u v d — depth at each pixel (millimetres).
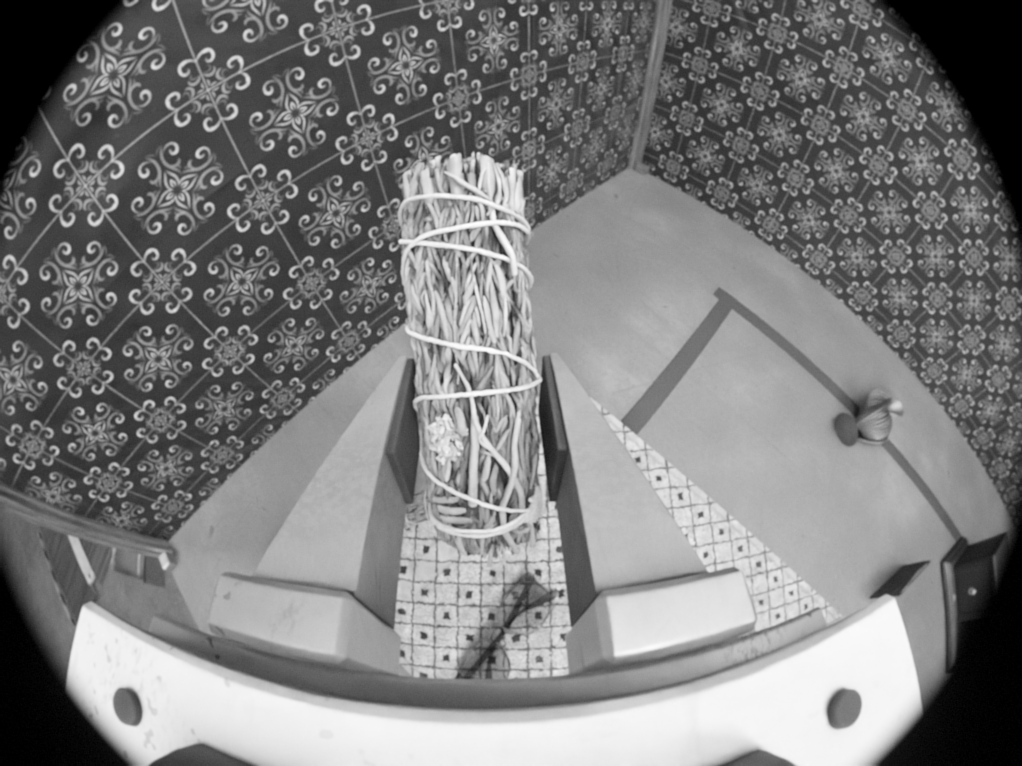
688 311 503
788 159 434
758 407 427
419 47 249
